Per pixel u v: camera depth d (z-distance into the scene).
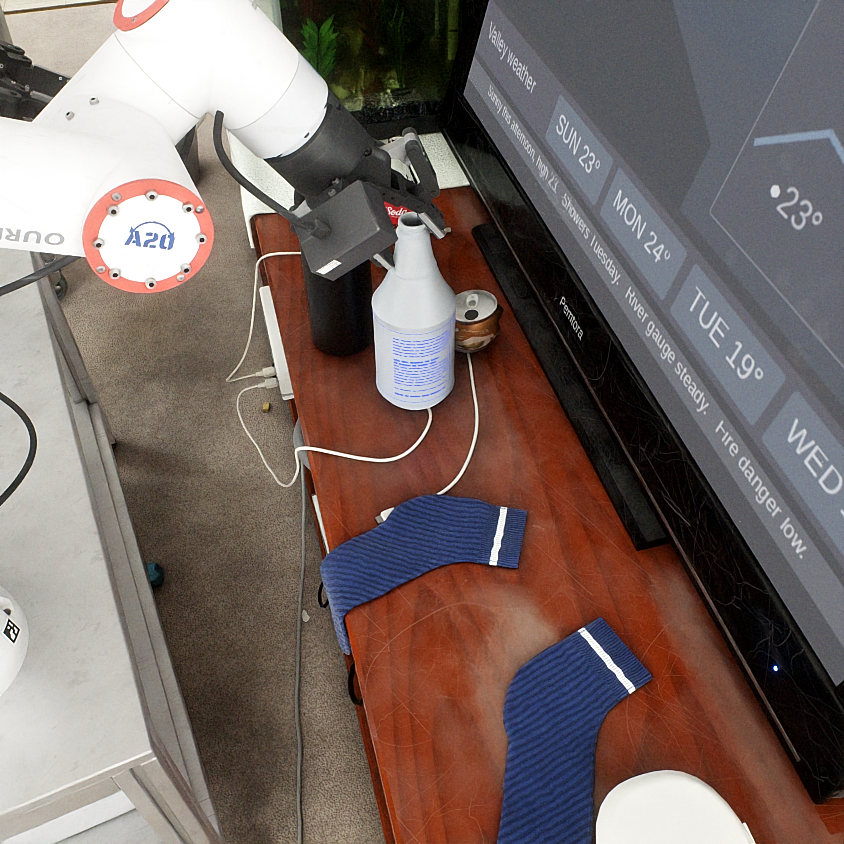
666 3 0.748
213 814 1.059
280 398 1.749
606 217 0.849
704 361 0.713
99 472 1.423
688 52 0.722
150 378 1.791
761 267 0.647
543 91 0.966
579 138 0.894
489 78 1.101
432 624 0.728
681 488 0.737
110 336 1.883
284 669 1.341
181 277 0.547
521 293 1.014
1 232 0.483
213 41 0.559
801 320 0.611
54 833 1.005
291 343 0.973
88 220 0.492
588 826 0.610
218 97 0.592
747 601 0.662
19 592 0.806
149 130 0.546
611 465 0.832
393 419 0.892
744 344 0.667
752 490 0.662
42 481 0.898
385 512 0.801
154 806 0.775
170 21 0.541
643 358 0.795
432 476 0.839
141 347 1.858
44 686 0.741
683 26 0.727
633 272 0.807
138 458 1.640
